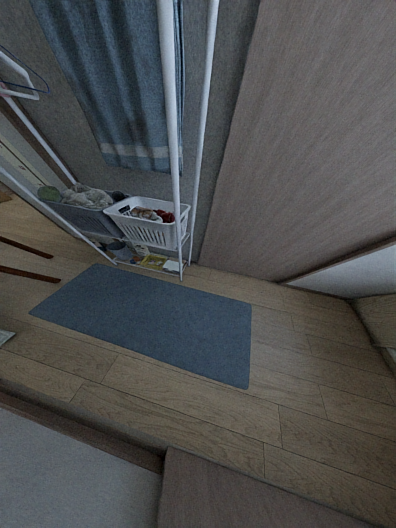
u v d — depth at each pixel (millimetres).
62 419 503
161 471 425
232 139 360
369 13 195
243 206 537
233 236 718
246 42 252
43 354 645
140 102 295
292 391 621
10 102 375
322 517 393
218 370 653
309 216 505
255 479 450
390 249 527
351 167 351
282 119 306
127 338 720
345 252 623
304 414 571
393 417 586
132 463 428
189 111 354
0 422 442
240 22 237
